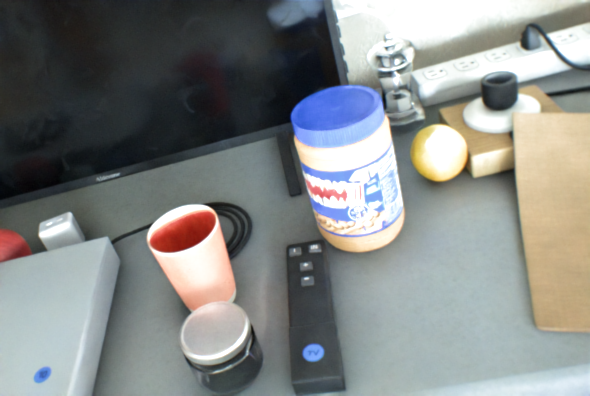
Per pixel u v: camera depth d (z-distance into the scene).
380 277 0.606
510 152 0.658
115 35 0.736
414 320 0.549
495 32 0.947
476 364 0.493
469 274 0.572
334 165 0.579
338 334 0.564
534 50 0.798
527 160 0.638
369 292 0.594
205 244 0.582
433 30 0.950
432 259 0.603
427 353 0.516
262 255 0.693
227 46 0.737
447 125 0.734
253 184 0.821
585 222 0.572
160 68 0.758
